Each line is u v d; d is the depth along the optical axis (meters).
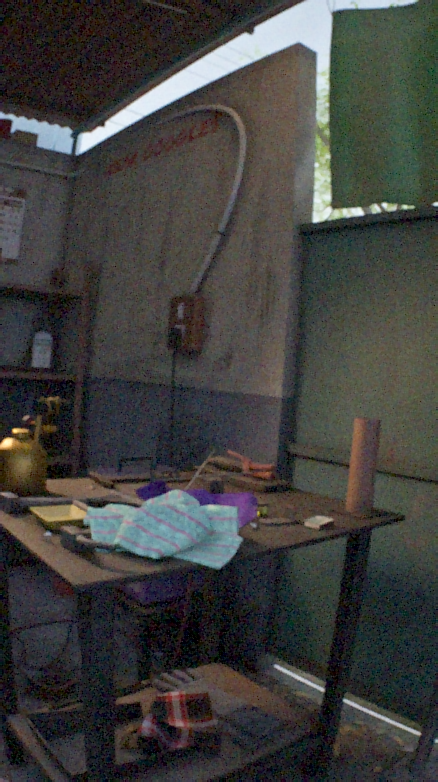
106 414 2.561
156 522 0.831
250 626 1.811
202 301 2.038
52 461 2.597
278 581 1.798
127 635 1.987
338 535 1.007
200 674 1.445
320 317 1.705
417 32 1.482
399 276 1.490
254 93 1.868
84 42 2.183
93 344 2.680
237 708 1.224
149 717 1.094
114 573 0.725
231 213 1.947
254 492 1.327
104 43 2.199
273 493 1.328
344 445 1.623
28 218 2.850
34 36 2.088
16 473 1.077
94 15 1.968
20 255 2.845
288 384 1.763
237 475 1.435
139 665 1.591
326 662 1.623
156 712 1.212
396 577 1.461
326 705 1.178
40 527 0.894
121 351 2.476
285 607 1.768
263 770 1.040
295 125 1.716
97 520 0.848
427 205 1.488
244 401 1.871
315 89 1.763
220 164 2.002
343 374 1.634
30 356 2.940
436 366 1.401
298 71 1.704
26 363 2.928
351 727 1.435
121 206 2.542
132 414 2.391
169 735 1.102
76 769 0.954
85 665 0.762
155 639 1.996
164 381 2.219
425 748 1.154
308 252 1.745
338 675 1.161
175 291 2.183
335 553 1.628
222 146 1.996
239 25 1.938
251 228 1.867
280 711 1.267
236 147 1.936
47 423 2.974
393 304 1.505
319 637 1.652
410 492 1.447
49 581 2.451
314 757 1.188
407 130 1.546
